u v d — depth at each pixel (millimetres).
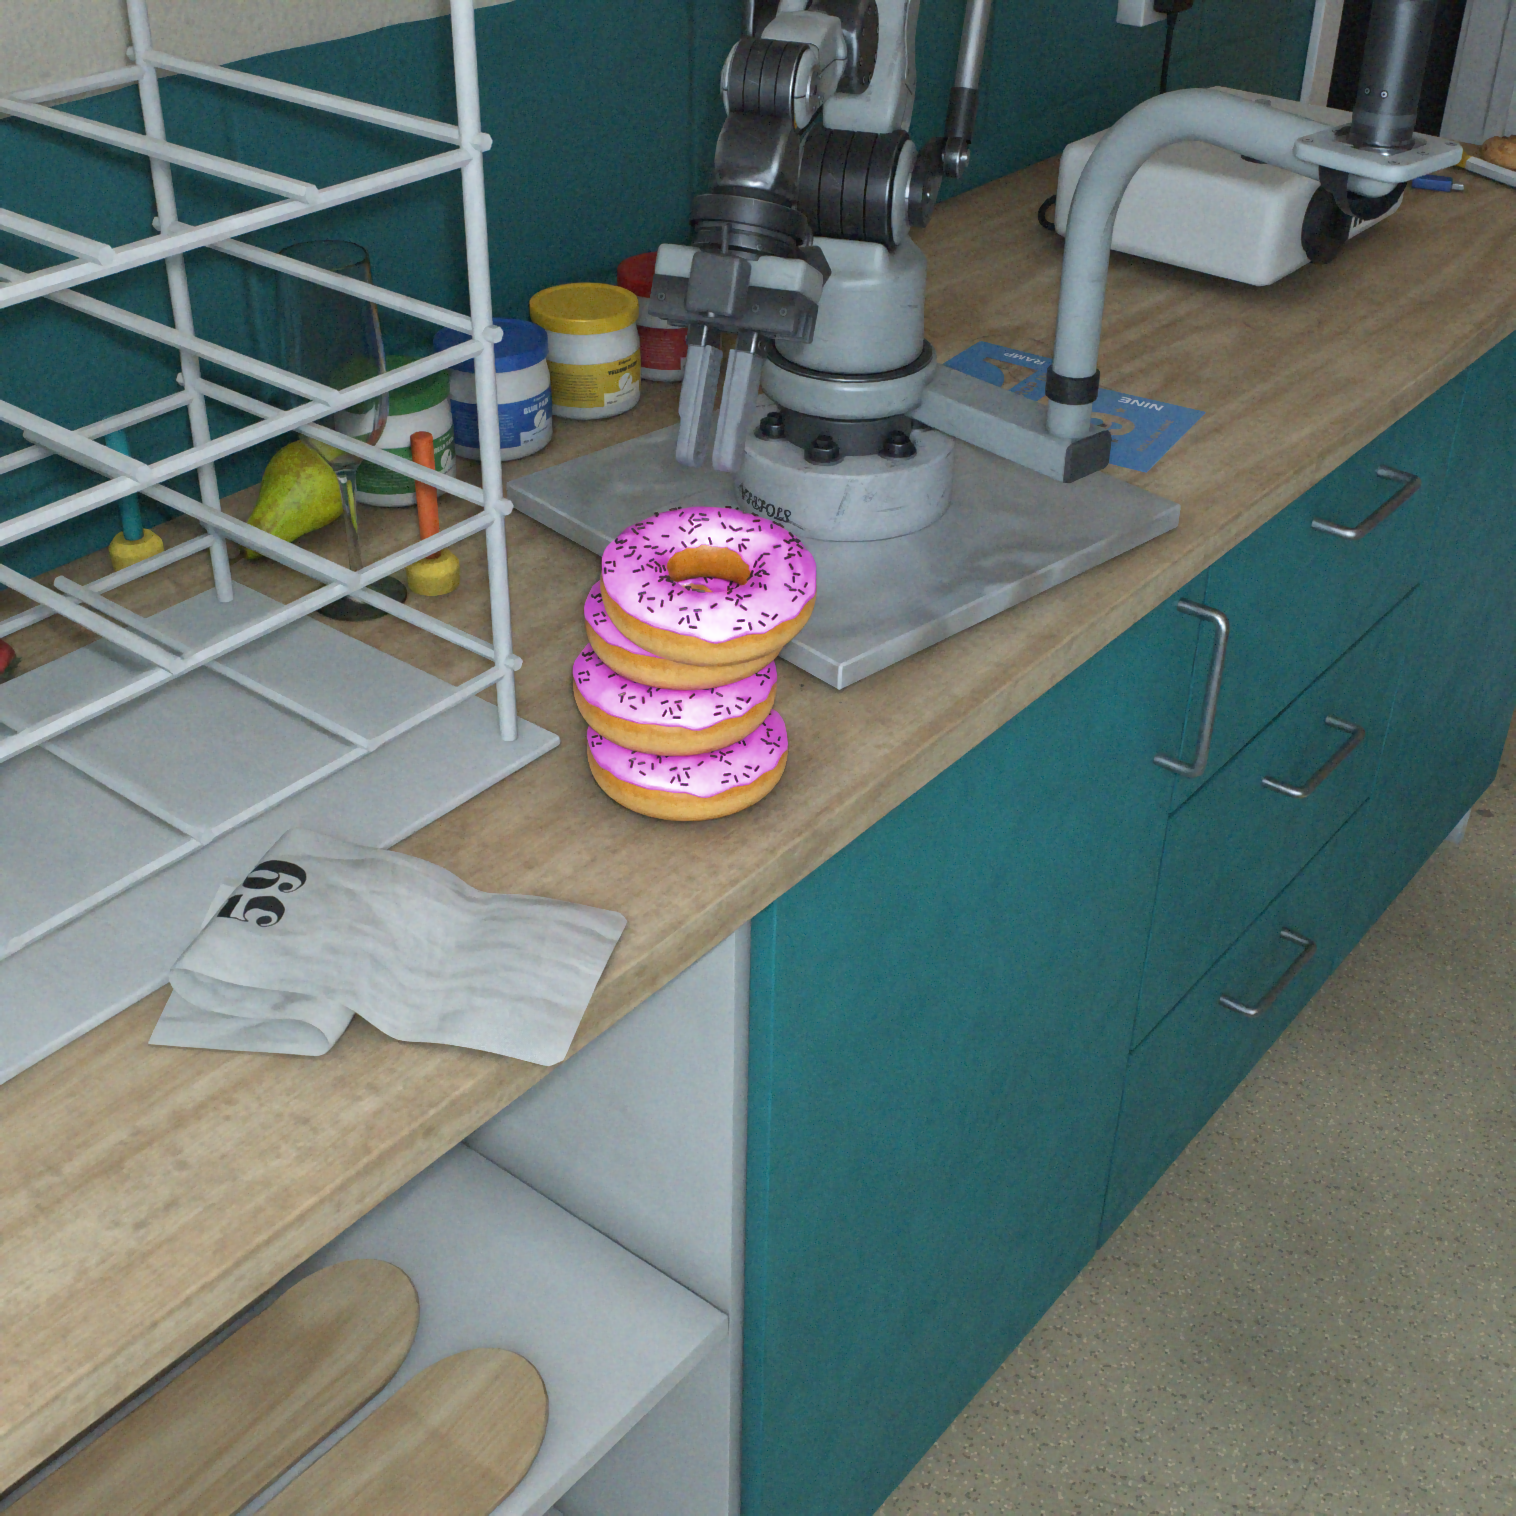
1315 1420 1693
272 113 1203
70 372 1154
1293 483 1349
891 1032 1186
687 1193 1162
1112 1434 1678
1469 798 2298
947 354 1514
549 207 1432
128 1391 703
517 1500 1076
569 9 1375
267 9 1172
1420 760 2031
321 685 1066
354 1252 1228
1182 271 1692
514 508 1270
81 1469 1079
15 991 843
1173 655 1340
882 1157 1246
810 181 1115
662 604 882
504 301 1430
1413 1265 1846
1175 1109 1757
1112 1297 1808
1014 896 1266
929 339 1541
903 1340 1402
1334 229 1628
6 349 1114
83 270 713
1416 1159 1966
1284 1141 1986
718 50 1520
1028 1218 1530
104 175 1124
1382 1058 2095
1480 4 3242
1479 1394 1718
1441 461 1698
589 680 957
